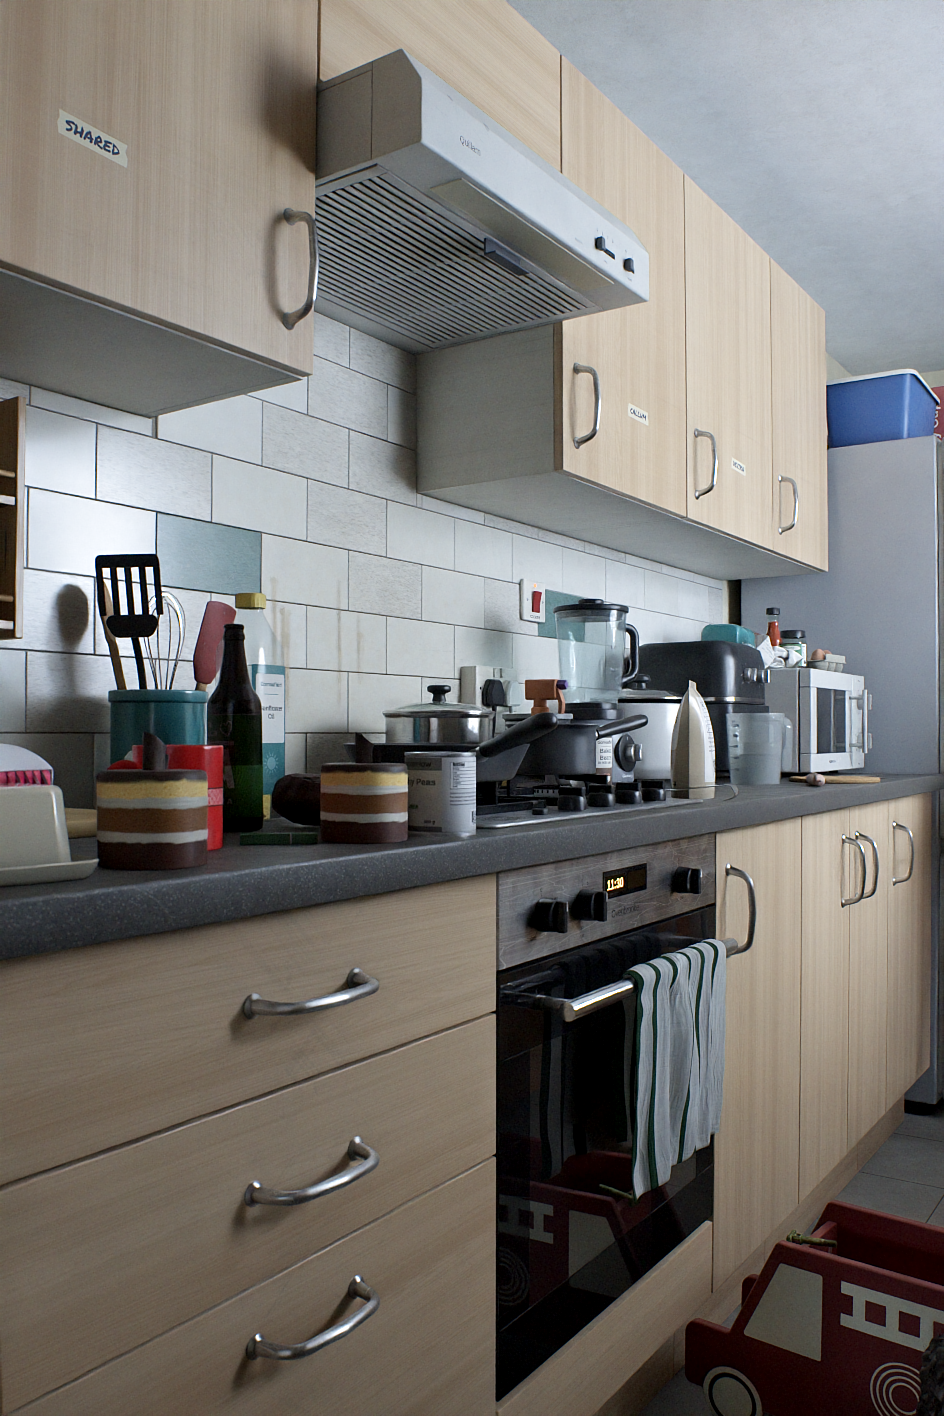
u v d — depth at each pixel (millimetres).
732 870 1743
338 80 1364
